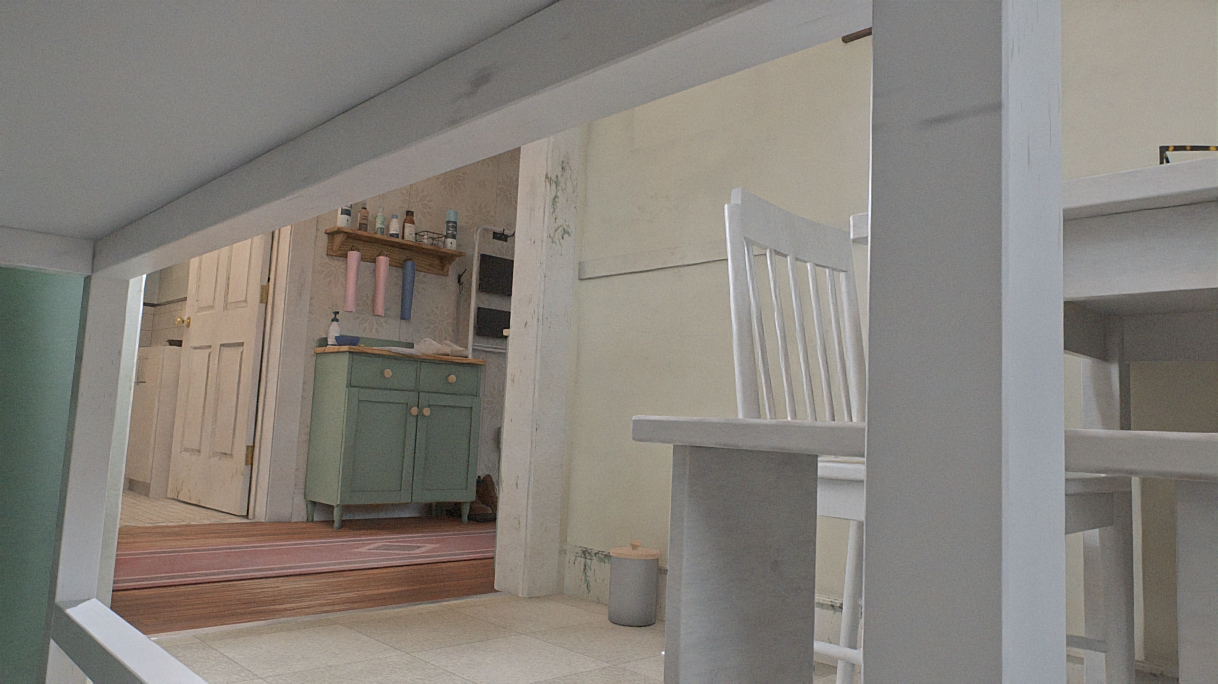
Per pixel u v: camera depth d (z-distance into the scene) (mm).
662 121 2416
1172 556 1426
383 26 486
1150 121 1520
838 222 1947
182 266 5360
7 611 1202
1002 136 266
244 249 4106
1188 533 368
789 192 2072
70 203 962
